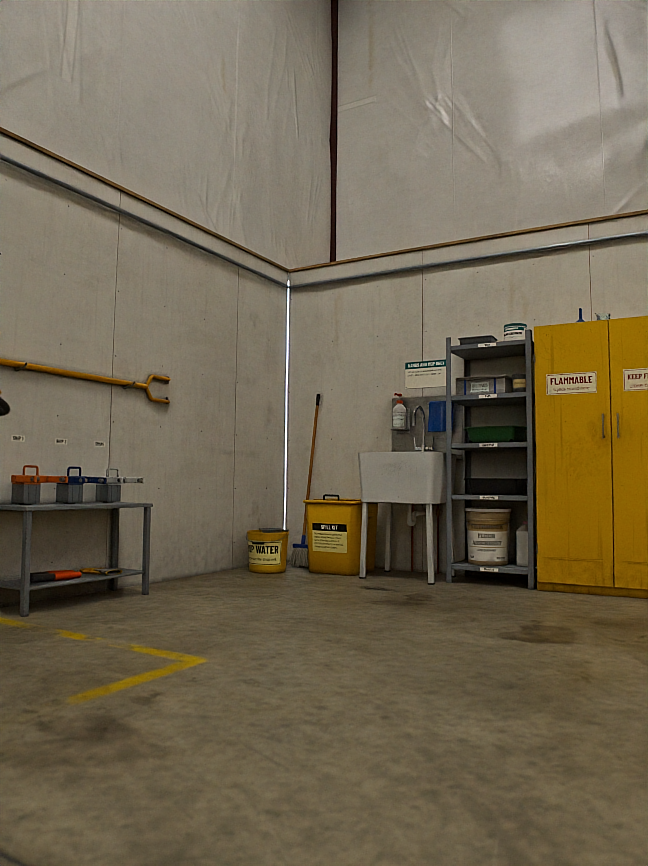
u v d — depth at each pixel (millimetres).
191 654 2530
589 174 5369
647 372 3885
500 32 5836
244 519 5141
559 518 4074
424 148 6150
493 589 4165
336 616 3295
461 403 4703
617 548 3894
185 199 4757
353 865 1125
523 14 5753
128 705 1935
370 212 6376
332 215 6560
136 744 1645
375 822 1276
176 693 2058
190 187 4810
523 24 5752
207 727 1774
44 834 1200
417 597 3862
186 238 4621
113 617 3180
